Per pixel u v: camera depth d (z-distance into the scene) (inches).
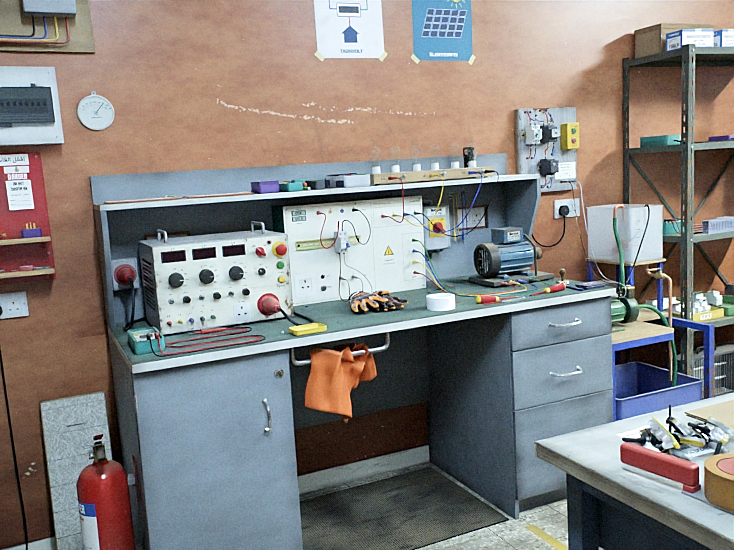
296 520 93.60
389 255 117.45
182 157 108.92
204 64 108.86
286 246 100.61
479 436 115.99
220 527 89.41
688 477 44.70
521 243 120.70
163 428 85.20
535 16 132.48
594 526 53.17
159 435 85.09
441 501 116.32
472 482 119.65
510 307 103.16
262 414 90.14
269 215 114.57
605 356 112.69
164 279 94.20
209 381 86.89
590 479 49.32
